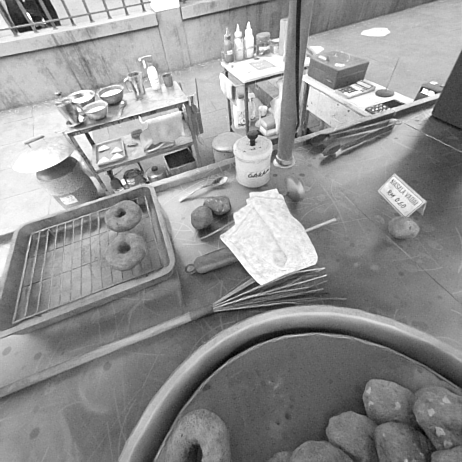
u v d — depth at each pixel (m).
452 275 0.357
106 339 0.353
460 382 0.263
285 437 0.245
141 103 1.640
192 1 2.974
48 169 1.718
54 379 0.327
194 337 0.341
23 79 2.829
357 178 0.508
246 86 1.623
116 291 0.356
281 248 0.361
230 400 0.268
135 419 0.289
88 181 1.933
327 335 0.298
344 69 1.167
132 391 0.308
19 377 0.334
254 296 0.354
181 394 0.279
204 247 0.439
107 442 0.279
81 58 2.863
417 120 0.617
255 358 0.291
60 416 0.300
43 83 2.911
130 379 0.316
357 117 1.105
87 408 0.302
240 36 1.706
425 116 0.624
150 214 0.504
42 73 2.845
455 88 0.552
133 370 0.323
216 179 0.547
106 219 0.437
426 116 0.624
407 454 0.194
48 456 0.278
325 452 0.203
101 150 1.855
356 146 0.578
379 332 0.291
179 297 0.382
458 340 0.305
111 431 0.285
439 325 0.317
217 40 3.194
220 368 0.288
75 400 0.309
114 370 0.325
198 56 3.250
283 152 0.534
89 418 0.295
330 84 1.237
